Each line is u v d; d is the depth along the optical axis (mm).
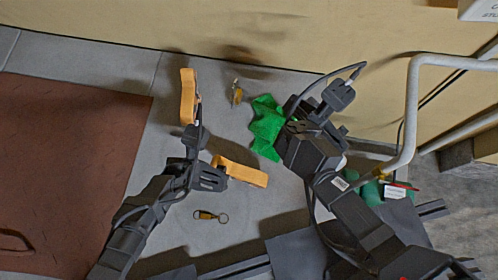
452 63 753
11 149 932
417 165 1407
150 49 1037
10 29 1061
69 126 941
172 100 954
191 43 950
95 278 451
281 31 809
